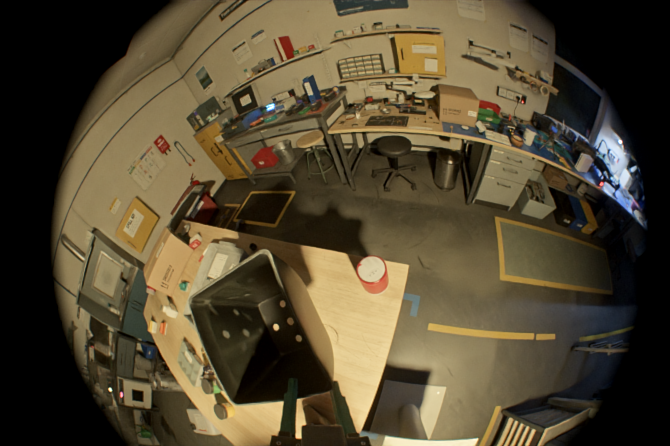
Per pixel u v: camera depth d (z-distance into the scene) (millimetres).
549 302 897
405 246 1525
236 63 1279
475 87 1058
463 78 1040
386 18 743
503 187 1196
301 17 801
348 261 612
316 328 245
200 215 2220
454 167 1449
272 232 1963
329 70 1386
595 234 781
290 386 170
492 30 436
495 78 860
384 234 1629
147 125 1135
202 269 725
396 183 1902
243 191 2599
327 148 2428
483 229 1412
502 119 1011
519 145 823
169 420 843
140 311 1159
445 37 742
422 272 1382
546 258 1073
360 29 838
